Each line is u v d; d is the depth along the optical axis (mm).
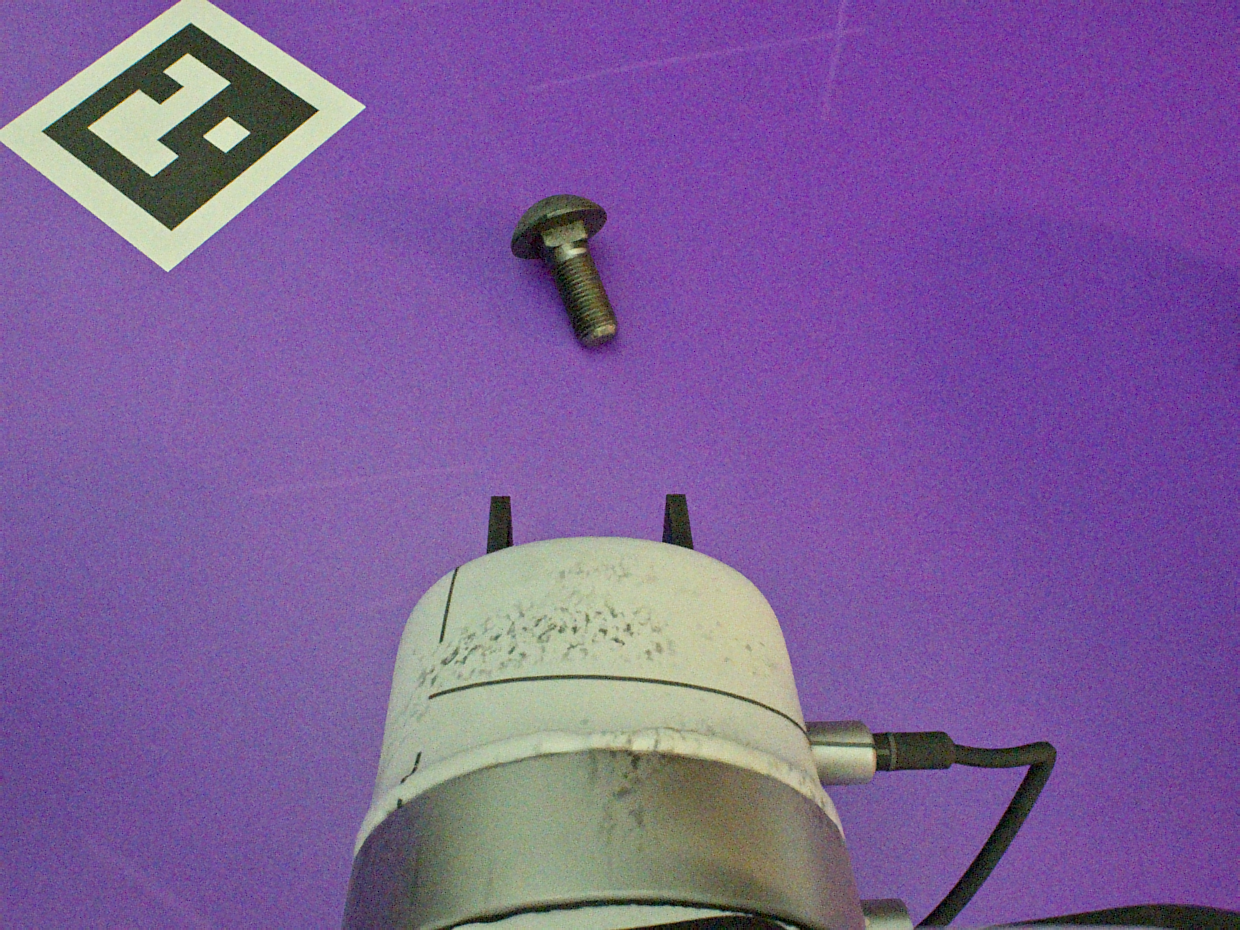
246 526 270
